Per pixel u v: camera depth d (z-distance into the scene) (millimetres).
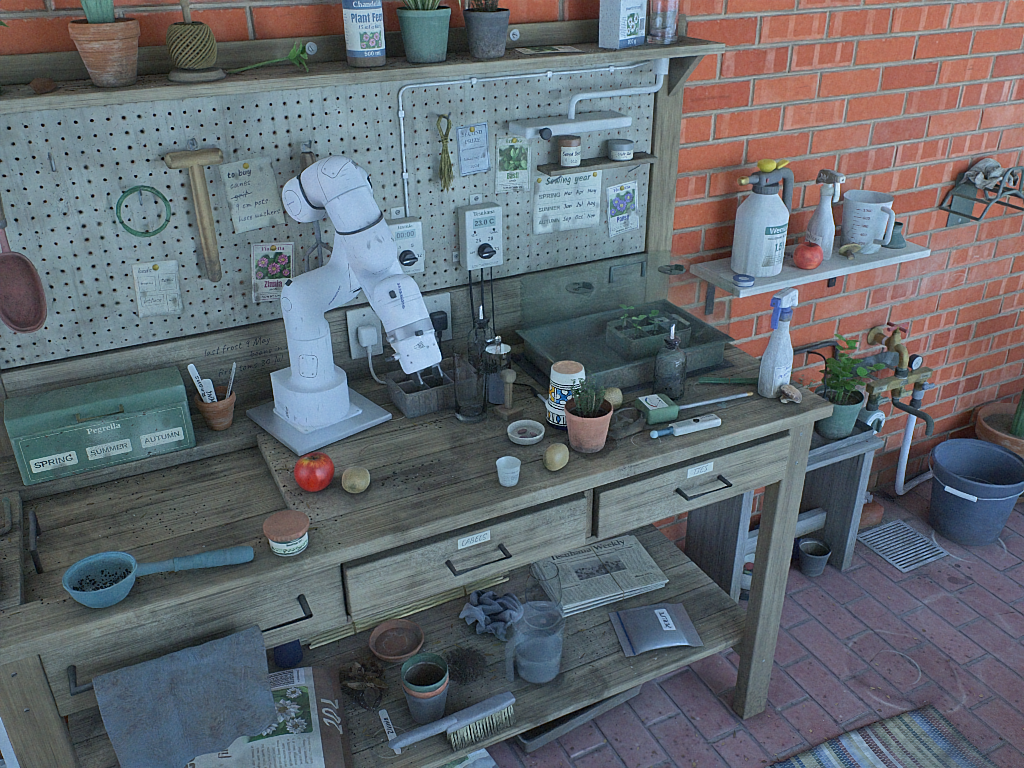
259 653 1380
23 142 1472
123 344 1682
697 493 1750
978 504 2714
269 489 1606
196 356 1743
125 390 1598
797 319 2540
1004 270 2882
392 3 1681
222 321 1749
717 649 2108
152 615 1301
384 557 1471
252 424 1753
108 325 1655
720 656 2397
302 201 1496
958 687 2297
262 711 1428
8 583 1338
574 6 1847
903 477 2881
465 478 1580
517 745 2145
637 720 2208
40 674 1287
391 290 1463
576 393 1634
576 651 2093
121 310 1654
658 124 2000
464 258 1900
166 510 1552
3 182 1483
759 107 2172
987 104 2526
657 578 2281
